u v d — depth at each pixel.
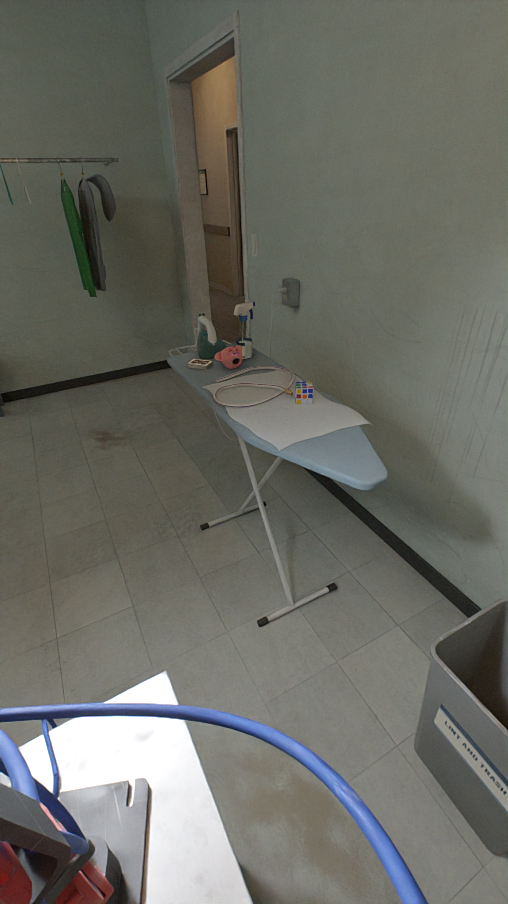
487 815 1.007
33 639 1.604
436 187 1.248
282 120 1.795
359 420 1.219
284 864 1.051
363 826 0.142
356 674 1.451
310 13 1.491
